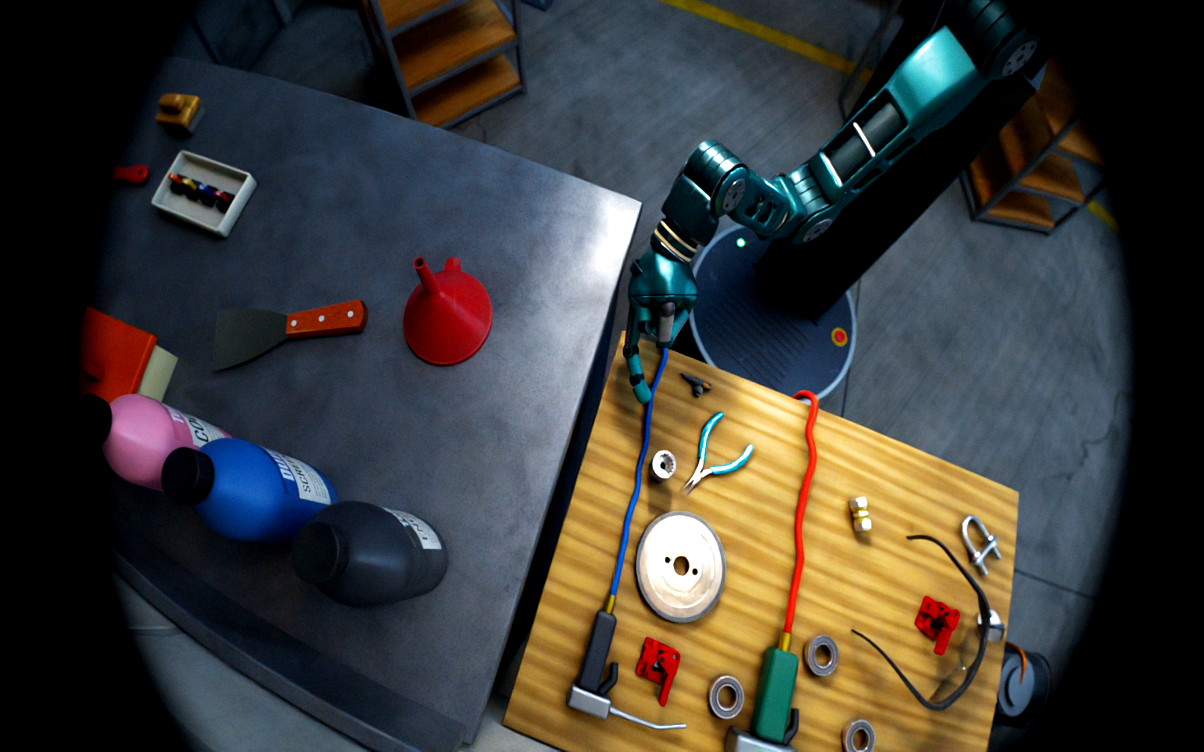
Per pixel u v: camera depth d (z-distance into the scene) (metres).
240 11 1.649
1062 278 1.814
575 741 0.567
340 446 0.551
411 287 0.614
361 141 0.674
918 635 0.626
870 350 1.639
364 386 0.573
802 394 0.744
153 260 0.600
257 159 0.656
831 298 1.270
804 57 2.030
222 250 0.611
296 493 0.437
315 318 0.576
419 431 0.563
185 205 0.624
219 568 0.500
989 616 0.594
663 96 1.896
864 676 0.608
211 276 0.600
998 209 1.799
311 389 0.567
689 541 0.637
